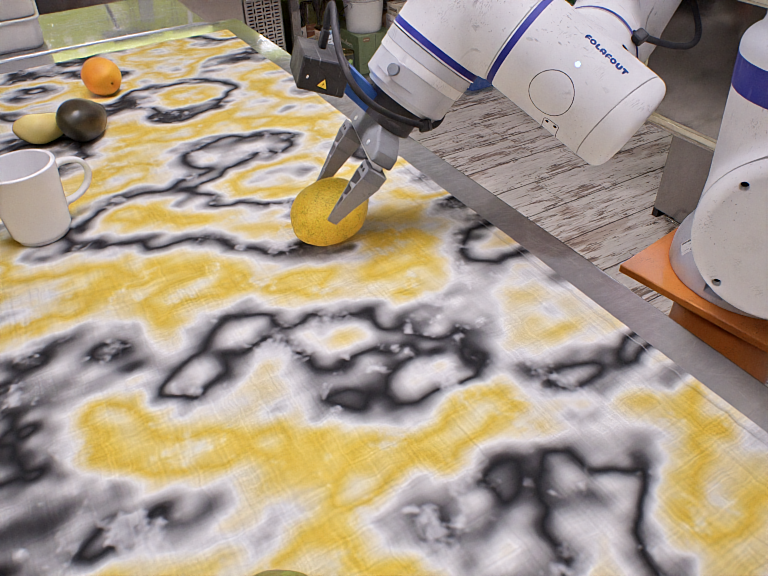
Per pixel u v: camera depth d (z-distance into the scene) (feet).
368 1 9.616
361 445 1.637
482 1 1.825
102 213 2.581
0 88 3.753
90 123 3.009
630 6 2.022
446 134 9.454
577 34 1.806
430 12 1.877
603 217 7.579
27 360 1.913
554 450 1.616
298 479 1.559
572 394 1.763
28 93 3.670
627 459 1.588
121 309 2.096
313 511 1.488
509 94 1.963
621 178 8.313
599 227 7.411
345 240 2.383
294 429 1.685
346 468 1.589
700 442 1.623
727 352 2.578
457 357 1.886
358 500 1.517
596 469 1.567
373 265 2.256
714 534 1.421
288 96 3.512
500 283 2.161
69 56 4.199
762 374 2.654
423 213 2.522
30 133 2.977
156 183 2.766
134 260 2.314
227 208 2.572
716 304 2.406
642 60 2.117
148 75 3.843
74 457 1.625
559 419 1.694
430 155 2.922
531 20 1.807
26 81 3.832
